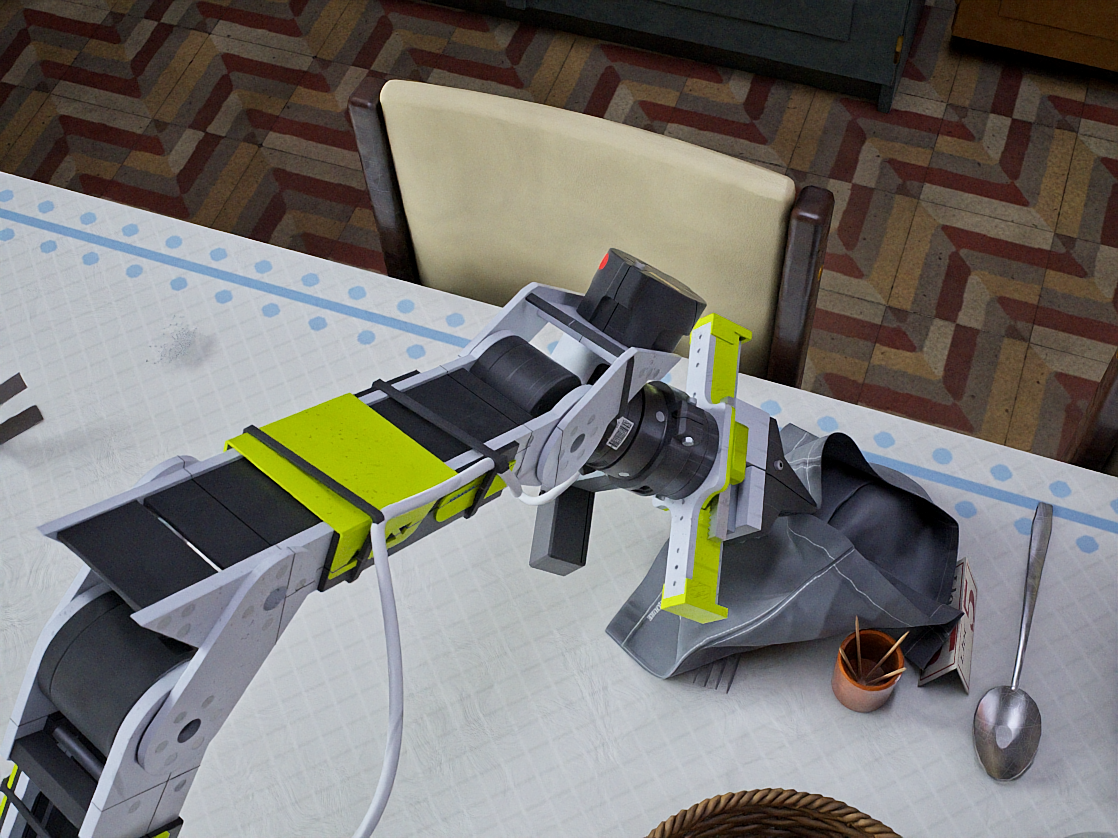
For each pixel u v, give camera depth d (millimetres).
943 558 874
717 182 865
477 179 941
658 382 780
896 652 815
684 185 877
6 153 2150
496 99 905
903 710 844
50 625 521
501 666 876
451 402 642
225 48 2233
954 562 852
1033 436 1773
